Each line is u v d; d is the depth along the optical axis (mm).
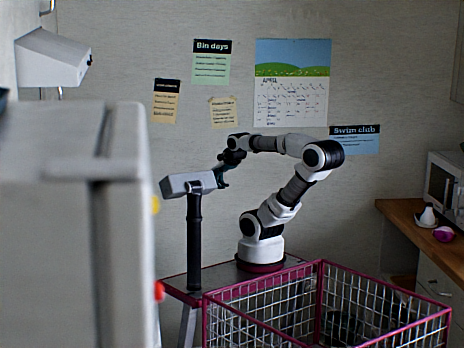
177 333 3425
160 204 3202
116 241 816
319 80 3087
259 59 3031
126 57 2976
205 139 3125
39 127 1060
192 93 3053
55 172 783
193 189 2297
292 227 3304
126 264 826
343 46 3053
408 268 3416
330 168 2276
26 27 2071
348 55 3068
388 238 3353
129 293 839
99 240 826
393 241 3361
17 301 828
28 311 833
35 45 1976
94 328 850
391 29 3049
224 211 3245
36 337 845
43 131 1032
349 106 3142
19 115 1150
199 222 2343
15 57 1868
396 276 3332
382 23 3037
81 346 855
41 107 1222
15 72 1866
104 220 816
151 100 3046
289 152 2348
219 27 2974
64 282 826
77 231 807
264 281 2475
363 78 3108
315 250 3355
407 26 3052
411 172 3275
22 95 2492
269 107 3103
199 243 2367
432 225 2910
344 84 3108
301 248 3344
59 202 794
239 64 3033
